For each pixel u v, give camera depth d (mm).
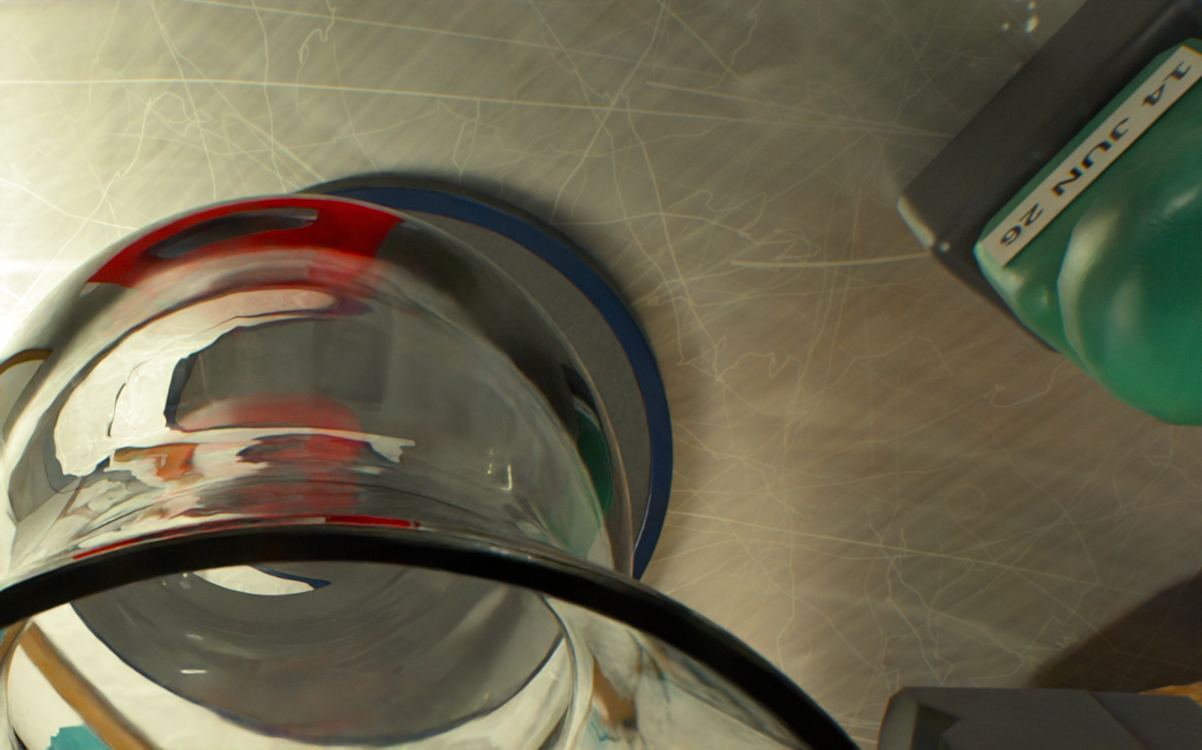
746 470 285
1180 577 280
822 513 286
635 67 257
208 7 264
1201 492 273
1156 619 285
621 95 259
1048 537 281
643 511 284
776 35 251
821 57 251
